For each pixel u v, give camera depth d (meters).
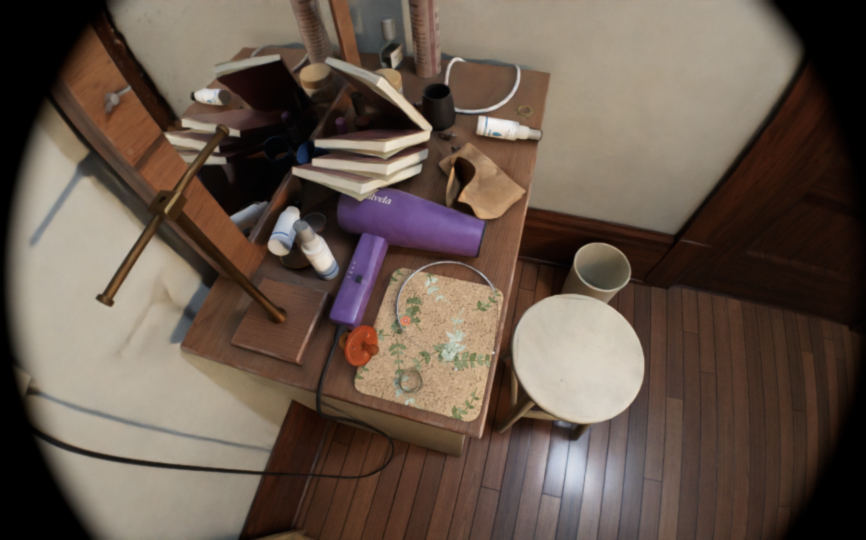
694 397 1.120
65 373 0.356
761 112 0.697
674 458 1.040
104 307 0.397
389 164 0.471
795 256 1.026
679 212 1.011
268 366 0.471
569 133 0.897
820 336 1.179
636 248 1.166
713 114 0.741
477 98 0.703
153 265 0.457
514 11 0.685
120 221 0.398
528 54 0.755
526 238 1.274
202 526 0.634
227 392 0.659
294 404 0.913
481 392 0.442
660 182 0.943
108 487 0.423
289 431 0.897
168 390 0.518
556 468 1.051
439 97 0.665
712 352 1.184
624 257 1.122
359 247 0.500
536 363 0.761
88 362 0.385
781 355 1.161
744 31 0.579
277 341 0.468
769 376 1.131
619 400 0.717
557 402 0.722
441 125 0.653
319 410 0.457
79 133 0.325
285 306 0.491
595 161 0.948
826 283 1.056
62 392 0.353
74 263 0.351
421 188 0.601
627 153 0.898
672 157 0.868
